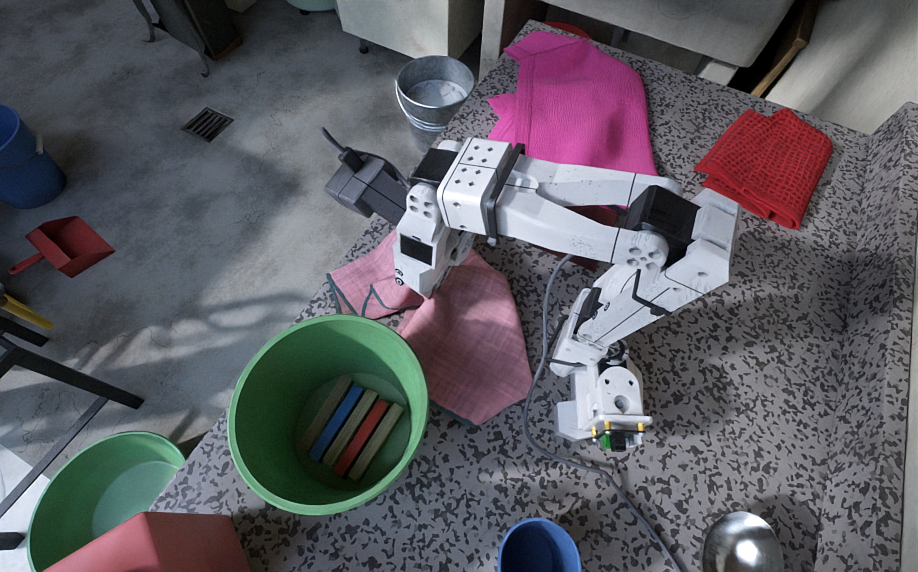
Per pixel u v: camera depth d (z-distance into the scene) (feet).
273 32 6.871
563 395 1.470
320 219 5.273
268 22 6.982
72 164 5.540
